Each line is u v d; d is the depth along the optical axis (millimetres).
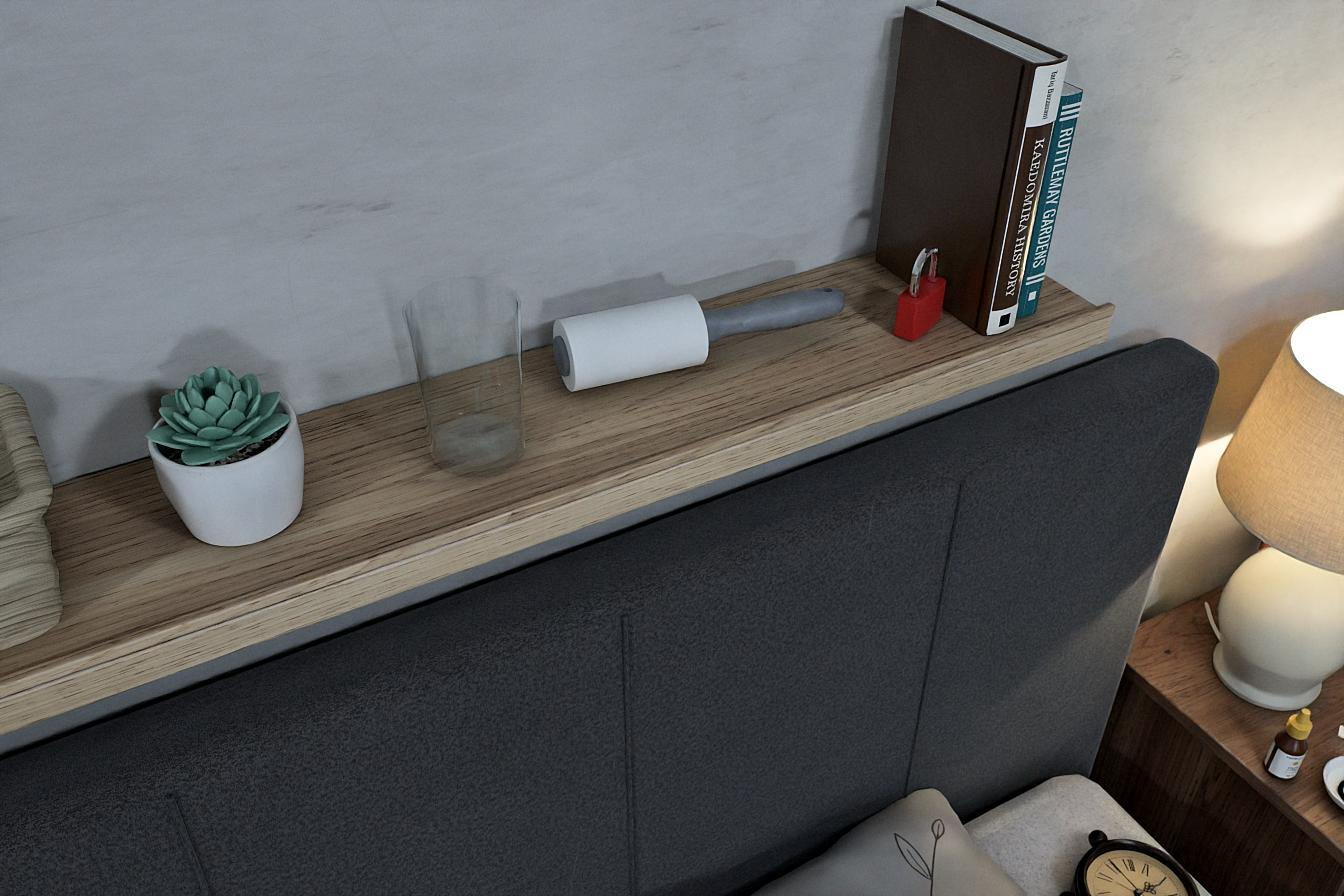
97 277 731
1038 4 991
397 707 901
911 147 943
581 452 815
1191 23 1095
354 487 783
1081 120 1091
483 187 827
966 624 1253
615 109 846
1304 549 1315
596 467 802
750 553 1019
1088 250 1196
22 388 745
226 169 735
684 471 810
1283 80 1206
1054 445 1158
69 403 764
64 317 734
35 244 704
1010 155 851
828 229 1007
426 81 768
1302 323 1353
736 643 1071
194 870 884
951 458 1111
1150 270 1265
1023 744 1472
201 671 926
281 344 814
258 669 902
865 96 952
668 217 918
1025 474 1159
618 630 981
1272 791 1433
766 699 1142
